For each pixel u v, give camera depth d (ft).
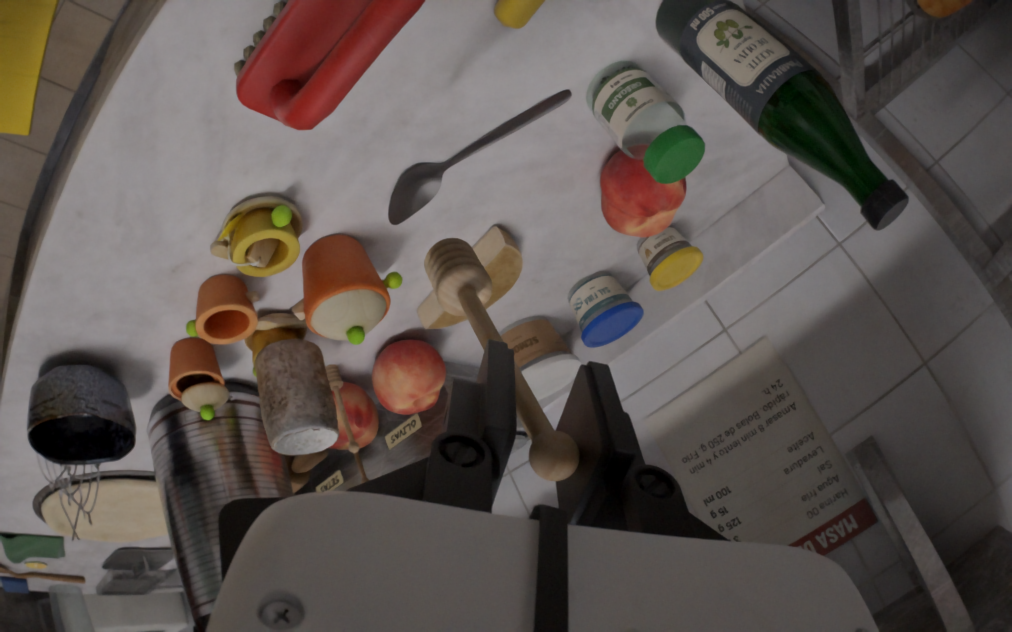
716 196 2.244
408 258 1.730
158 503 2.339
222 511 0.268
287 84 0.906
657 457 2.422
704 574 0.228
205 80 0.945
